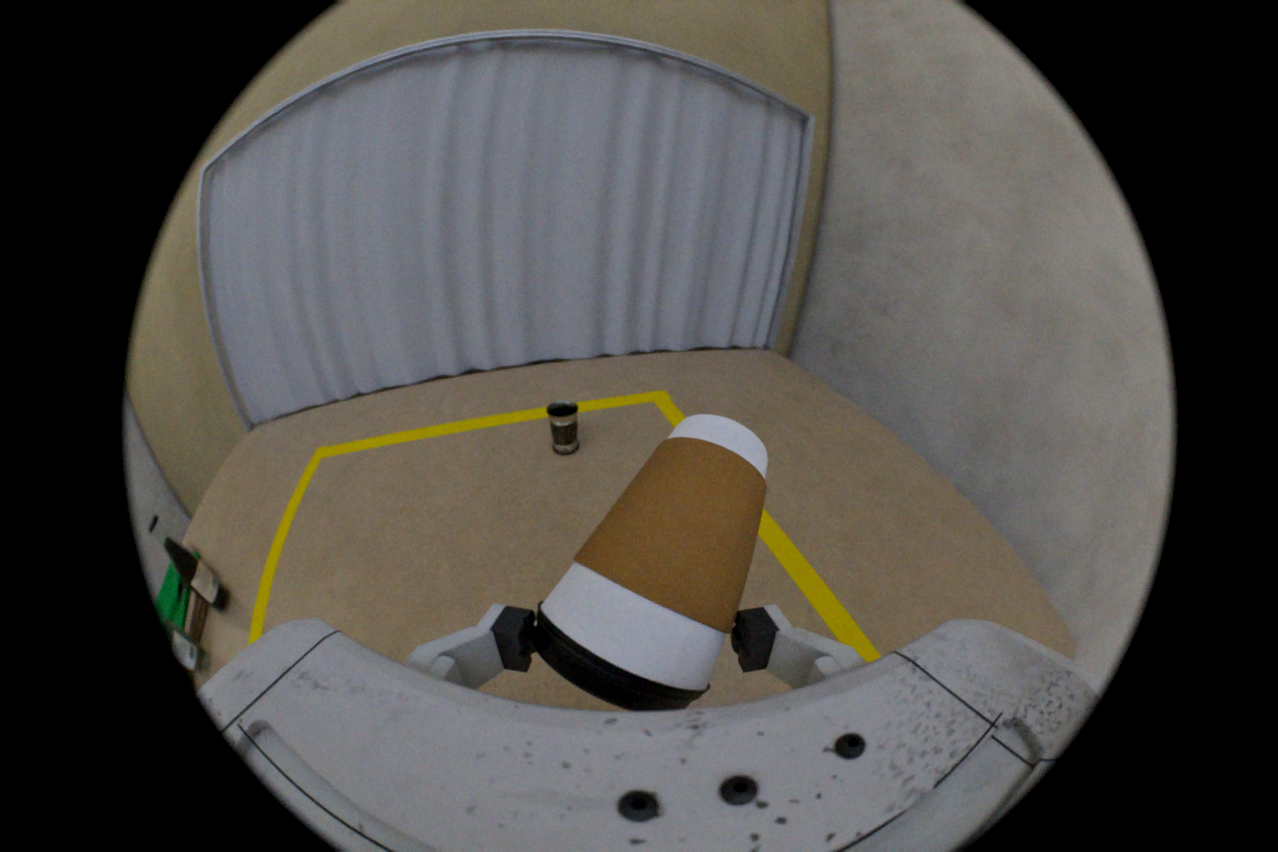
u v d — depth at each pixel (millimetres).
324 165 193
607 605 71
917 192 470
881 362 794
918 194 470
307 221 240
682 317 782
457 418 491
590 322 694
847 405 680
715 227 672
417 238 428
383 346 507
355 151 222
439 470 382
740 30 318
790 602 273
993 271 354
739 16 272
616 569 78
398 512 306
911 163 433
